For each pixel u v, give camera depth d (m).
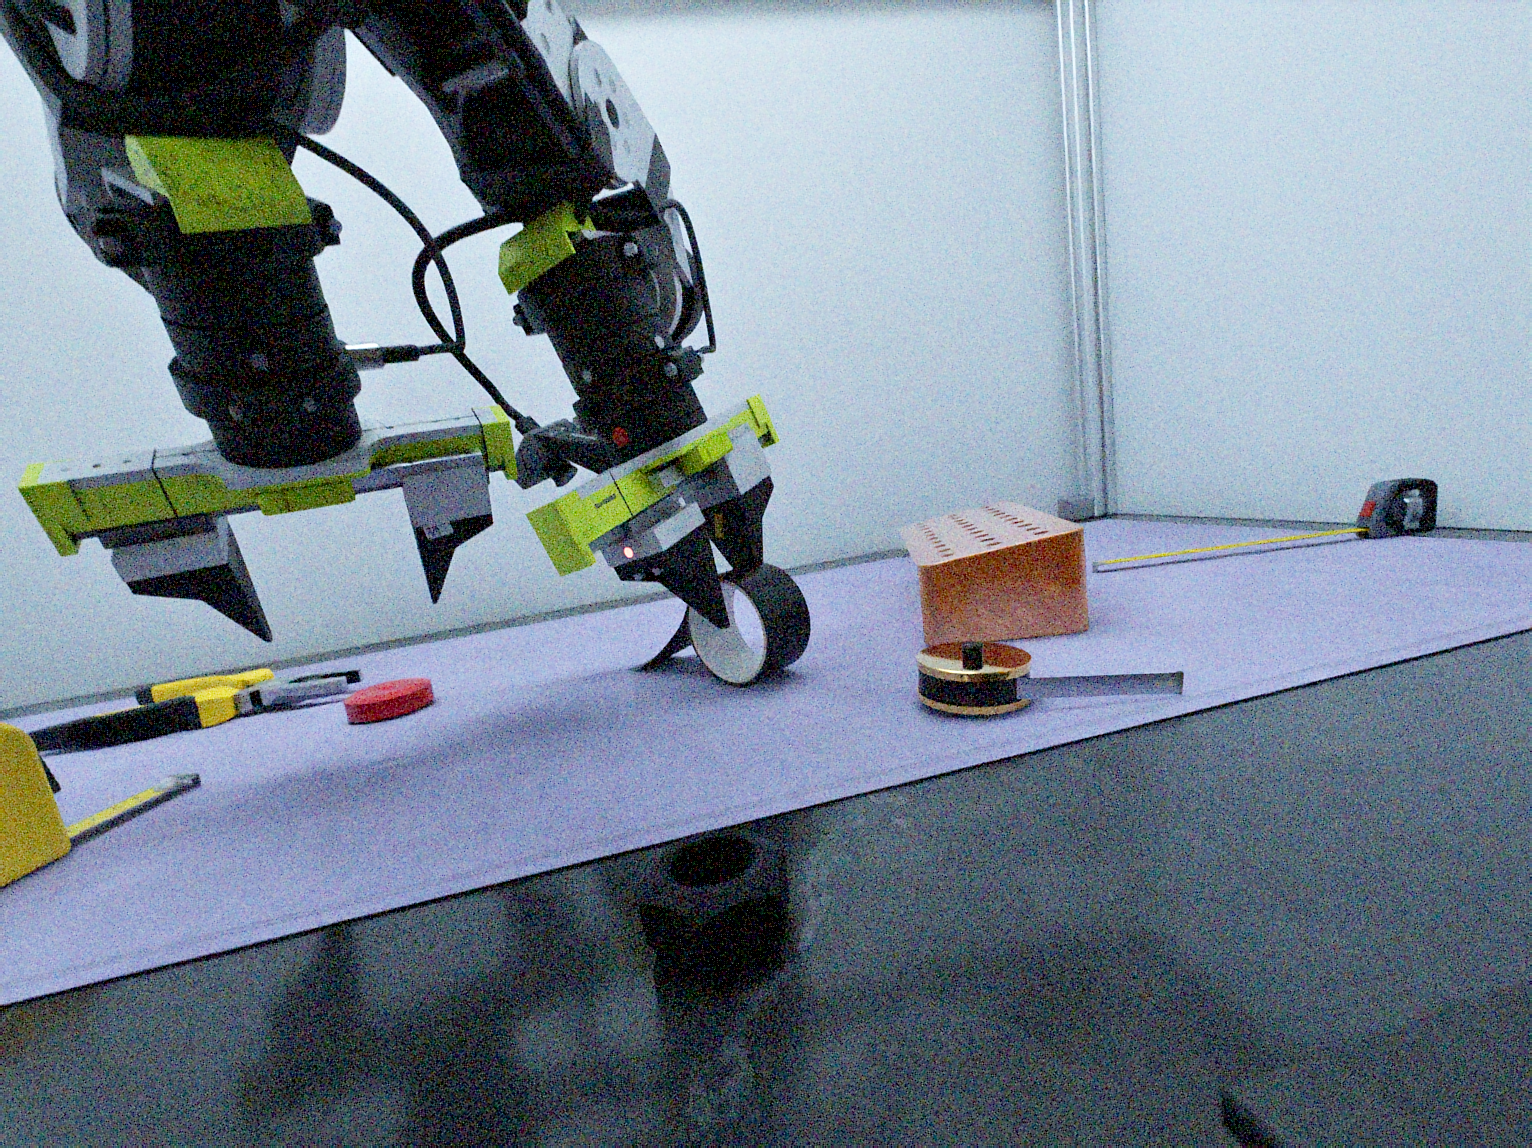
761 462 0.408
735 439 0.395
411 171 0.651
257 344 0.264
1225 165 0.627
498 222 0.330
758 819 0.242
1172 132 0.672
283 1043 0.169
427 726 0.402
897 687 0.349
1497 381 0.471
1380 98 0.506
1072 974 0.154
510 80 0.304
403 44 0.280
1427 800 0.197
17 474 0.624
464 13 0.287
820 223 0.737
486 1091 0.147
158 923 0.231
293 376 0.277
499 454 0.353
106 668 0.662
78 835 0.317
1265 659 0.314
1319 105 0.545
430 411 0.686
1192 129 0.652
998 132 0.761
